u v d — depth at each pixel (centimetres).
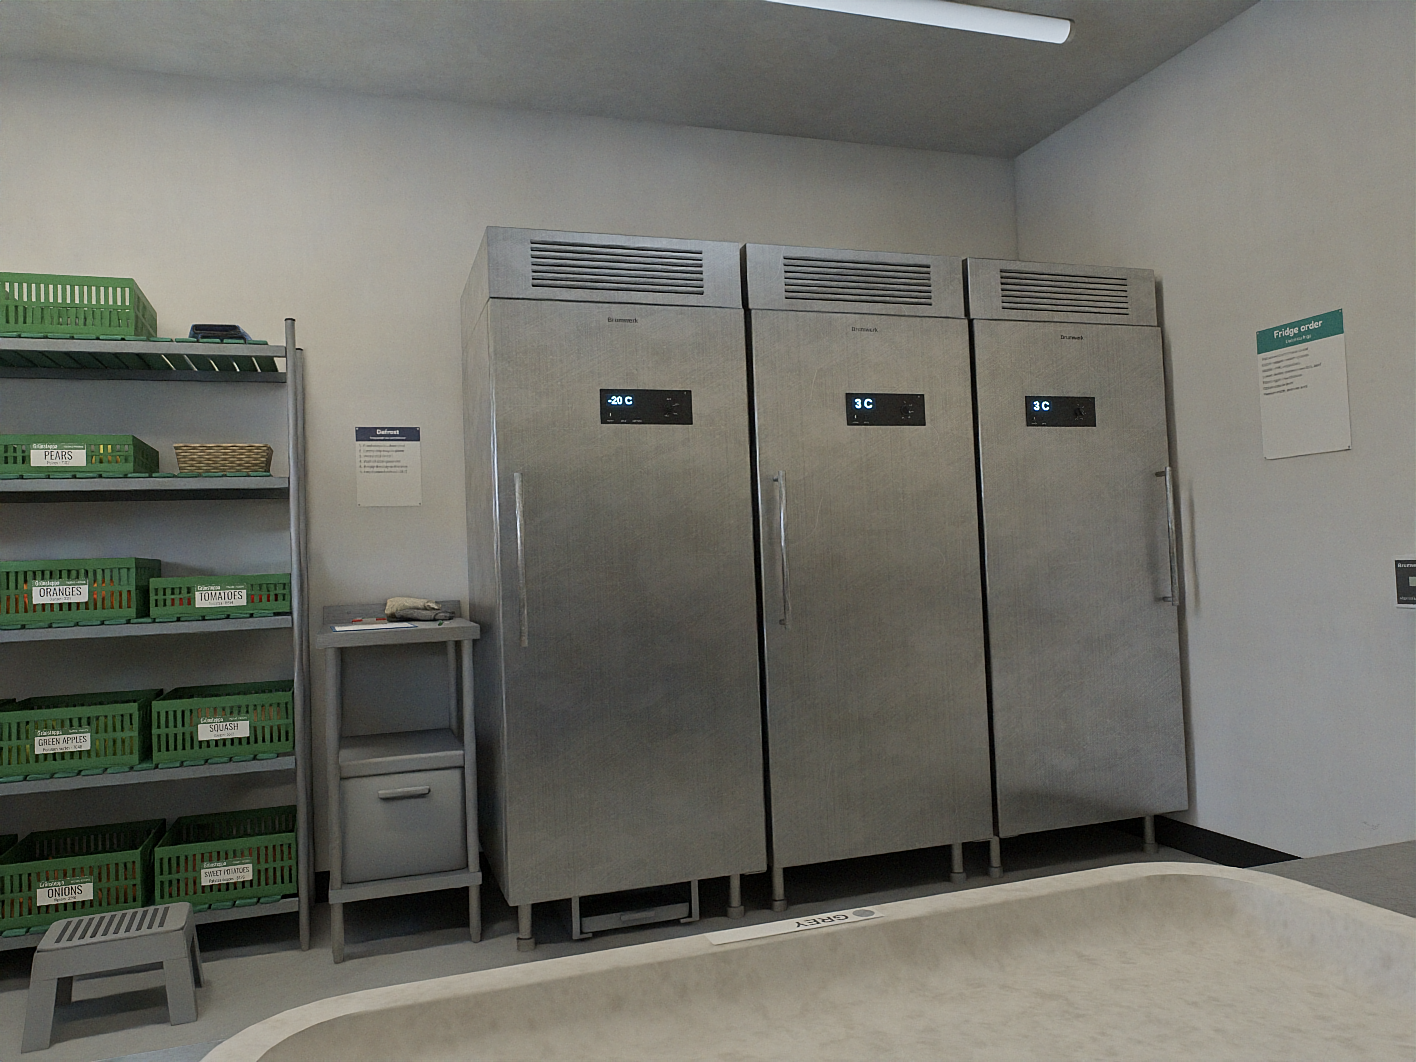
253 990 267.5
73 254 324.8
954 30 328.7
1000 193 435.3
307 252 346.8
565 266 291.7
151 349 289.3
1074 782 334.5
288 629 339.2
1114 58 351.8
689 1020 30.6
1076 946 35.1
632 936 295.7
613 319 293.3
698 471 299.1
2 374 313.4
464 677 298.2
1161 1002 30.9
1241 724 332.0
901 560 318.6
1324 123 298.4
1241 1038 28.5
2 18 300.2
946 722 320.8
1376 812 288.5
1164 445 352.7
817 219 407.6
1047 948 34.9
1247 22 323.0
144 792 323.6
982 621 326.8
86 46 317.5
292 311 344.4
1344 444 294.5
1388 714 284.3
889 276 324.1
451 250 361.9
